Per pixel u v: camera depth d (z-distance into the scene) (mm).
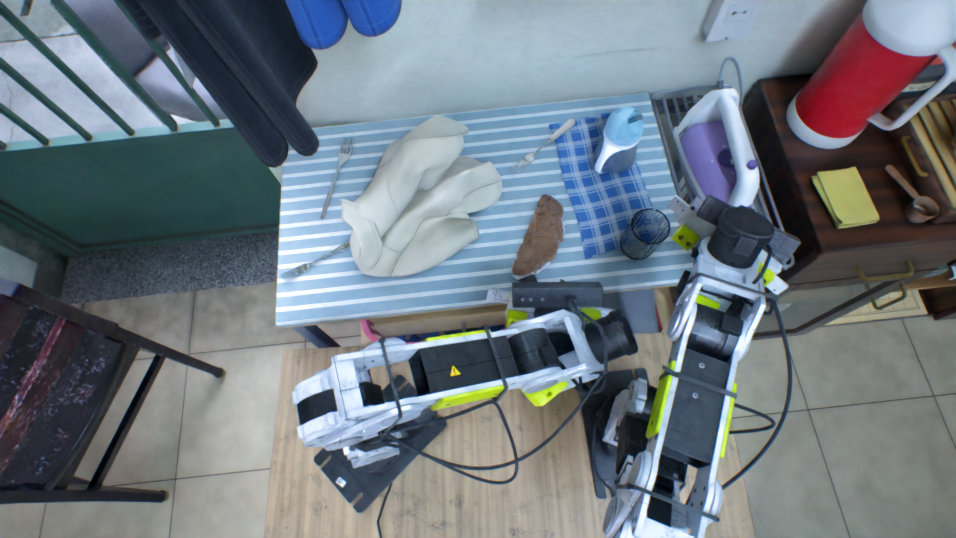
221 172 1588
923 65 848
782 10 973
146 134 1389
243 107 605
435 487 904
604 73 1079
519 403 951
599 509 883
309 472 920
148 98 1278
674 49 1037
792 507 1556
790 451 1612
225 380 1754
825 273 1096
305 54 721
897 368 1693
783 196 1090
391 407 522
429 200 951
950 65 810
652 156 1059
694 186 1045
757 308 585
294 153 1091
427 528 881
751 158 917
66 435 1271
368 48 957
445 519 885
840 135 1012
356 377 523
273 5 640
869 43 851
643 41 1009
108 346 1350
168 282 1893
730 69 1107
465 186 951
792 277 1099
